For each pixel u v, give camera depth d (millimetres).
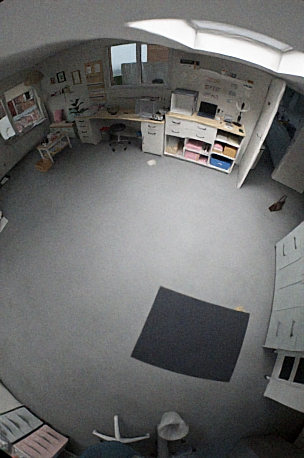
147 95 2499
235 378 1121
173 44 860
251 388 1008
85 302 1583
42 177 2717
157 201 2393
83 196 2421
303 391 492
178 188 2557
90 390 1010
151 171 2768
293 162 2365
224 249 2003
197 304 1627
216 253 1971
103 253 1922
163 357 1305
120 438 579
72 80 2400
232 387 1057
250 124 2256
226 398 979
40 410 635
